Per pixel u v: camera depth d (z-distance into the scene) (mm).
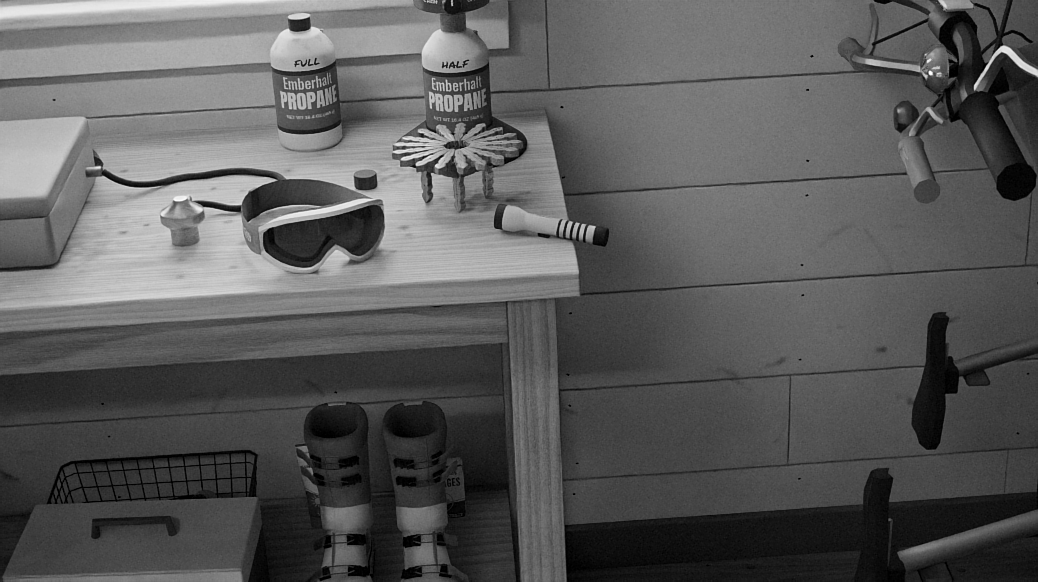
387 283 2138
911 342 2963
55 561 2544
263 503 3030
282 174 2499
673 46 2710
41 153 2326
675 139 2778
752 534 3096
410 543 2657
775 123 2775
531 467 2308
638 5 2678
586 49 2704
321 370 2923
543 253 2200
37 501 3003
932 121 2330
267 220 2342
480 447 3005
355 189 2432
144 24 2631
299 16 2533
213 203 2366
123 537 2596
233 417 2952
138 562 2533
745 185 2820
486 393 2959
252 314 2143
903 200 2846
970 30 1658
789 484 3073
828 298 2917
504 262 2180
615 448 3021
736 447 3034
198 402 2936
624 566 3110
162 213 2260
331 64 2546
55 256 2220
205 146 2623
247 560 2564
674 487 3063
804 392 2993
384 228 2238
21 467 2972
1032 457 3078
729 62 2726
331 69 2548
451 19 2459
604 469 3038
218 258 2232
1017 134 2807
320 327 2223
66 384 2907
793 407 3005
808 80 2747
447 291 2144
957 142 2807
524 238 2246
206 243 2279
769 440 3031
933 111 2237
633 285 2886
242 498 2684
